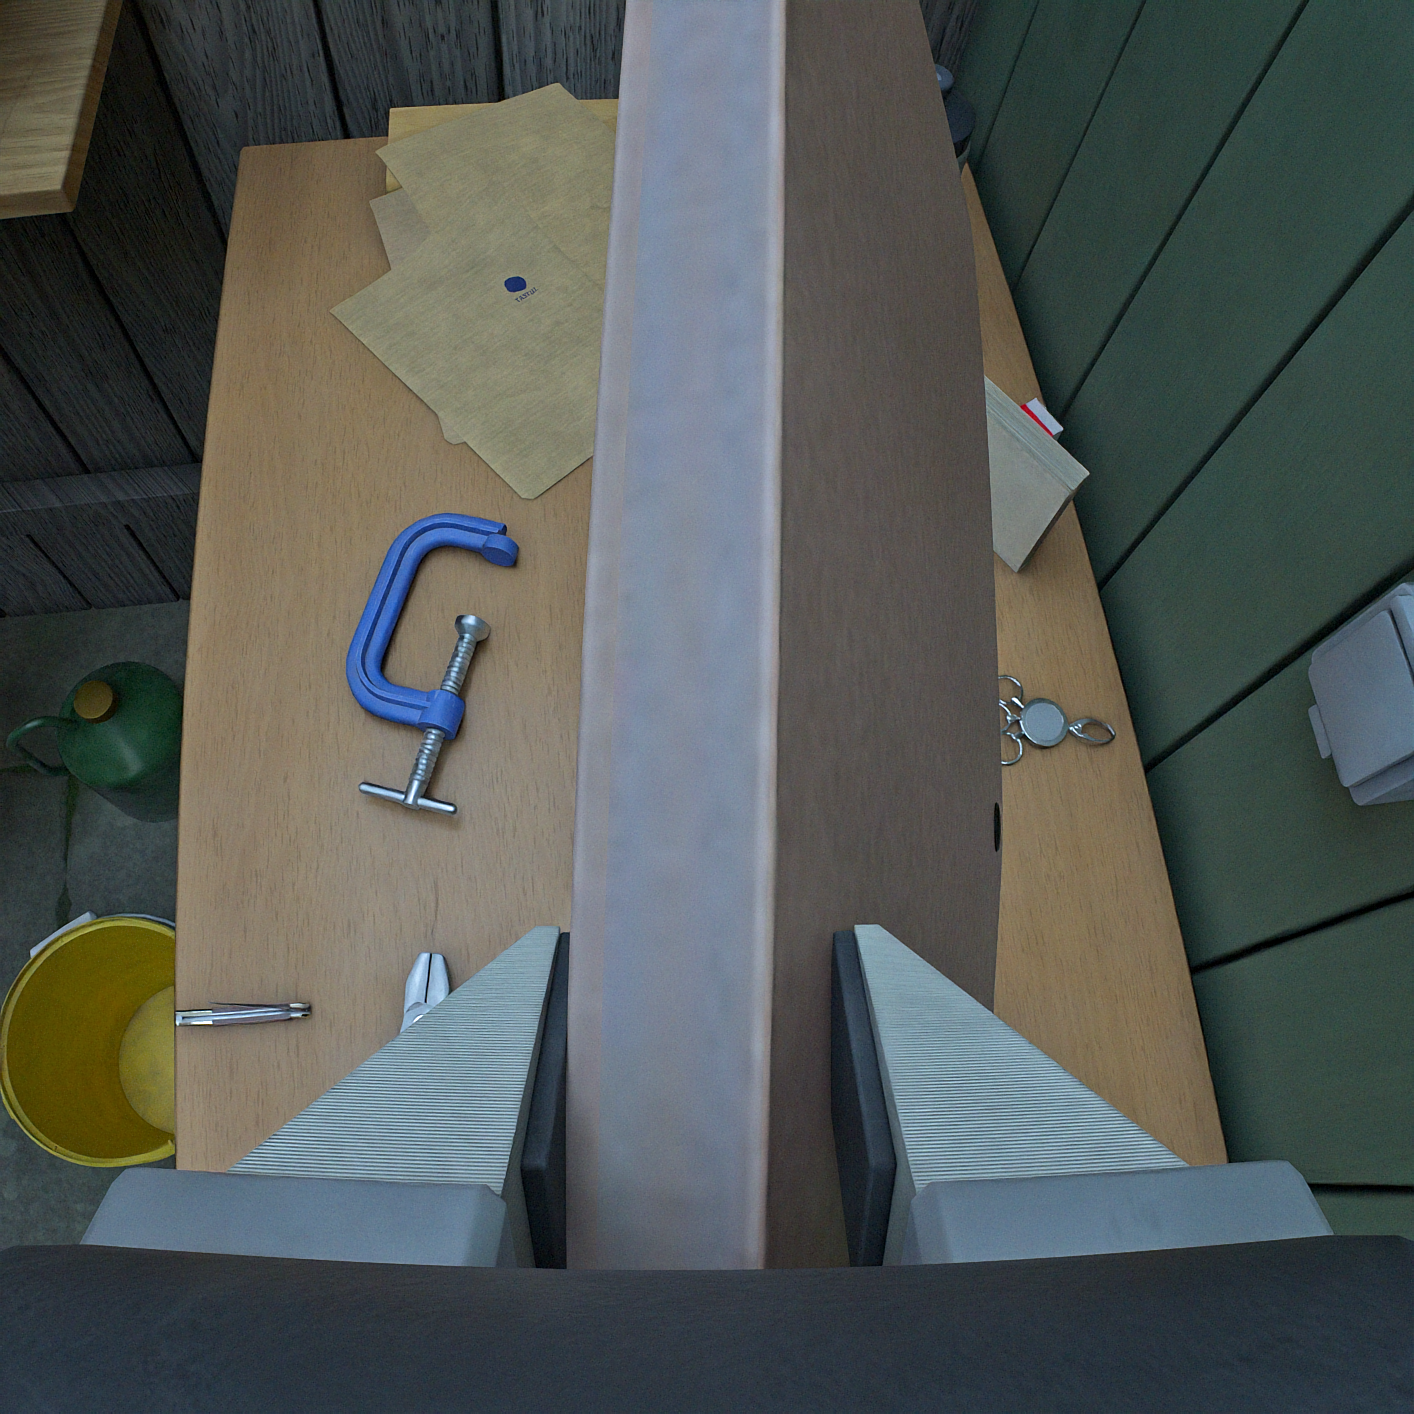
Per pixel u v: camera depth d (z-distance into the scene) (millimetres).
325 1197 65
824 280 111
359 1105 79
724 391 95
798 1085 93
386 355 759
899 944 101
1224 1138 631
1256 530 578
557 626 700
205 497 709
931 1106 79
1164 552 679
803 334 102
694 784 90
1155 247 646
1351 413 490
